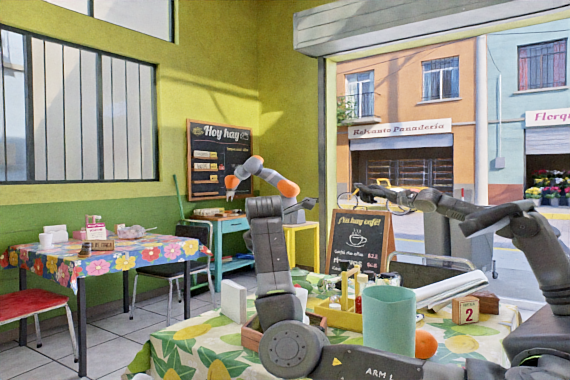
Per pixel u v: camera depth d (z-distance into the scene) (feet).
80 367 6.772
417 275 5.751
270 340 1.939
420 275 5.726
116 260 7.123
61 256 6.954
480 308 4.000
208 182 12.526
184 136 12.026
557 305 2.119
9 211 8.299
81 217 9.529
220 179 13.134
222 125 13.168
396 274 4.672
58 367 7.152
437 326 3.668
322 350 1.875
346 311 3.599
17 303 6.874
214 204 13.033
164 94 11.447
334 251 11.038
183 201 11.997
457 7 9.579
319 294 4.649
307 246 13.755
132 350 7.801
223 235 13.385
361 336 3.456
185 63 12.067
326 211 13.288
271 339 1.936
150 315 9.755
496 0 9.099
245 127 14.098
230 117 13.641
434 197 3.863
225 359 3.048
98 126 10.085
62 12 9.151
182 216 11.504
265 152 14.718
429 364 1.727
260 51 14.727
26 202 8.562
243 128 14.011
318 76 13.090
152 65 11.333
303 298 3.259
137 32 10.735
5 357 7.650
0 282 8.182
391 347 2.678
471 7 9.402
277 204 2.472
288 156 14.126
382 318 2.676
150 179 11.278
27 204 8.575
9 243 8.302
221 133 13.170
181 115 11.937
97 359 7.424
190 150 12.066
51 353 7.707
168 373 3.379
